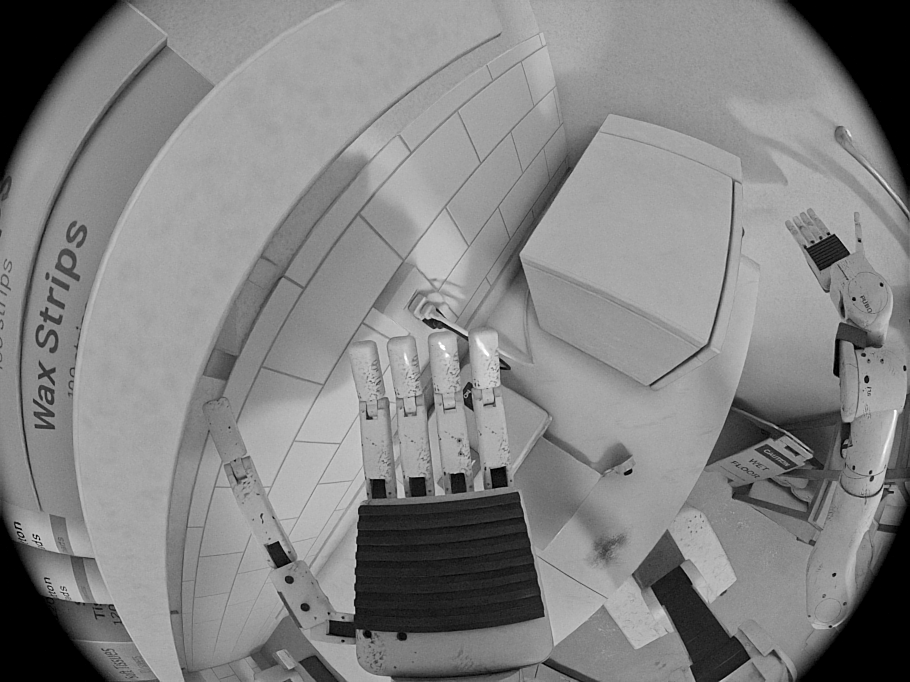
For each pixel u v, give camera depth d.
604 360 0.470
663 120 0.306
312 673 0.427
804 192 0.155
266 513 0.092
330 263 0.274
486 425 0.132
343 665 0.432
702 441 0.363
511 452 0.395
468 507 0.105
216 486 0.252
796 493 0.474
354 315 0.336
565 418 0.490
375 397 0.134
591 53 0.267
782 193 0.205
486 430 0.132
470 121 0.305
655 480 0.383
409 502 0.111
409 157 0.275
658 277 0.249
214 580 0.274
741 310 0.382
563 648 0.822
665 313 0.236
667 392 0.422
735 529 0.698
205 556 0.251
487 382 0.135
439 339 0.129
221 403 0.095
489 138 0.348
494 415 0.134
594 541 0.390
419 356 0.491
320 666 0.434
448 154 0.313
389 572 0.084
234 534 0.297
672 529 0.649
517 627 0.065
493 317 0.614
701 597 0.315
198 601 0.240
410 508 0.106
